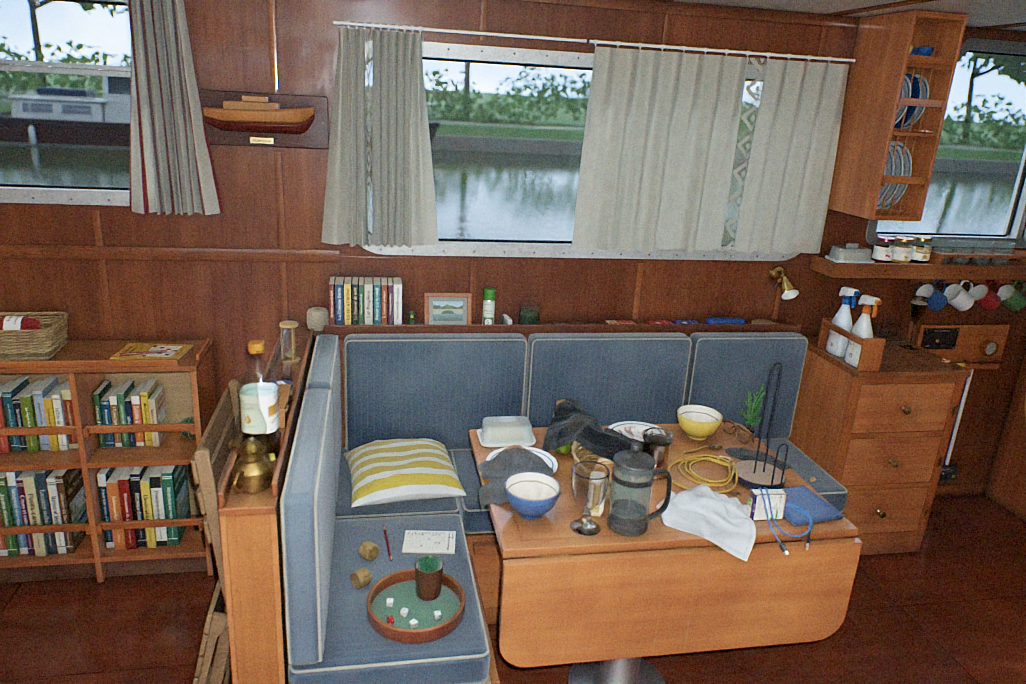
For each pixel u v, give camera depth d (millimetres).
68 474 2486
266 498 1516
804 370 2980
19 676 2130
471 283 2711
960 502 3409
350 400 2539
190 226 2477
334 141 2431
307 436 1770
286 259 2562
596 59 2500
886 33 2525
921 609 2647
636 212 2696
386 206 2529
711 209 2767
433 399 2593
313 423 1840
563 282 2779
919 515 2936
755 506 1787
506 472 1883
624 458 1686
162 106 2323
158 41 2231
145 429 2416
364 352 2492
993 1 2157
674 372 2730
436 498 2358
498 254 2694
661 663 2320
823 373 2855
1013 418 3334
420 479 2301
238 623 1565
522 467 1905
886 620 2578
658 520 1778
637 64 2539
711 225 2789
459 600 1879
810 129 2699
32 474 2433
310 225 2546
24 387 2488
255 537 1508
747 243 2824
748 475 1975
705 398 2788
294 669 1645
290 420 1794
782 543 1729
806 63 2628
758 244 2859
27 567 2511
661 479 1974
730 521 1746
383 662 1680
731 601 1760
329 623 1782
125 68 2318
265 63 2361
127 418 2489
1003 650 2463
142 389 2503
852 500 2850
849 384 2699
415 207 2575
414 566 2013
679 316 2911
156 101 2281
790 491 1927
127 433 2510
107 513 2532
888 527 2927
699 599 1740
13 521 2467
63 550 2524
